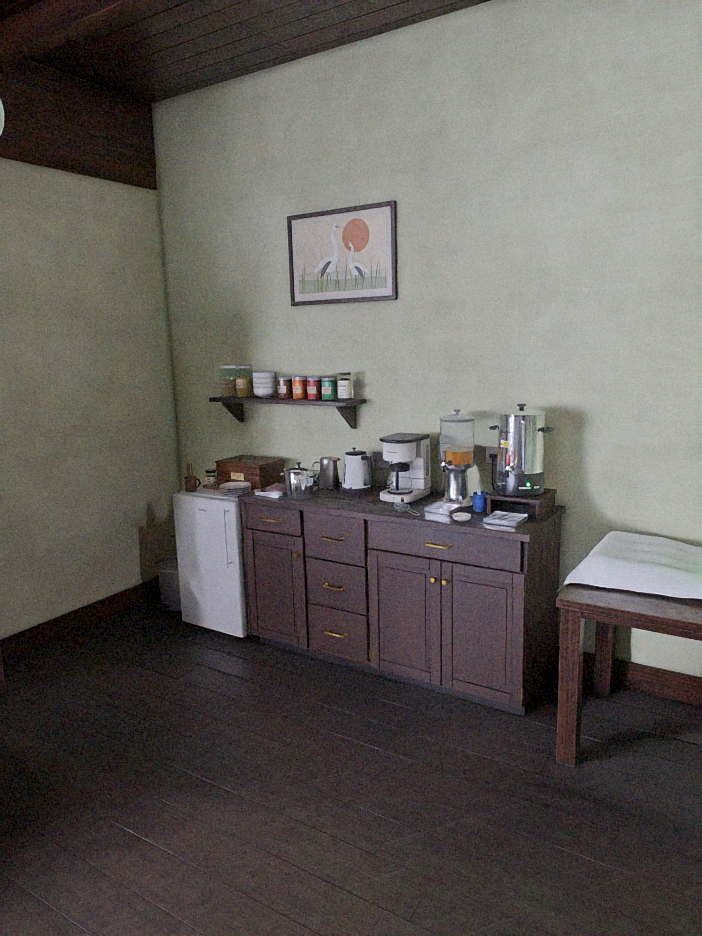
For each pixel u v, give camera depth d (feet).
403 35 10.884
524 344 10.686
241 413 14.041
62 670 11.832
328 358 12.724
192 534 12.849
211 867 7.304
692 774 8.609
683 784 8.424
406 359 11.848
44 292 12.309
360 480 11.847
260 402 12.907
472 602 9.940
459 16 10.360
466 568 9.890
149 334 14.405
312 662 11.876
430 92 10.806
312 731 9.787
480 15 10.192
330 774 8.805
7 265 11.692
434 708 10.297
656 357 9.695
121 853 7.539
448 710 10.232
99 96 12.945
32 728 10.058
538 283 10.408
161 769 9.006
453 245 11.034
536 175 10.152
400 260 11.587
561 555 10.949
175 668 11.793
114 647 12.675
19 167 11.740
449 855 7.377
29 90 11.771
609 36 9.323
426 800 8.261
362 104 11.471
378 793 8.412
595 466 10.417
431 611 10.339
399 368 11.953
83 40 11.008
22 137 11.730
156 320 14.536
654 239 9.451
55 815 8.179
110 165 13.173
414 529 10.252
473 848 7.468
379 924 6.534
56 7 9.563
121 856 7.495
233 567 12.408
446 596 10.152
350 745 9.426
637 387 9.900
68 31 9.677
